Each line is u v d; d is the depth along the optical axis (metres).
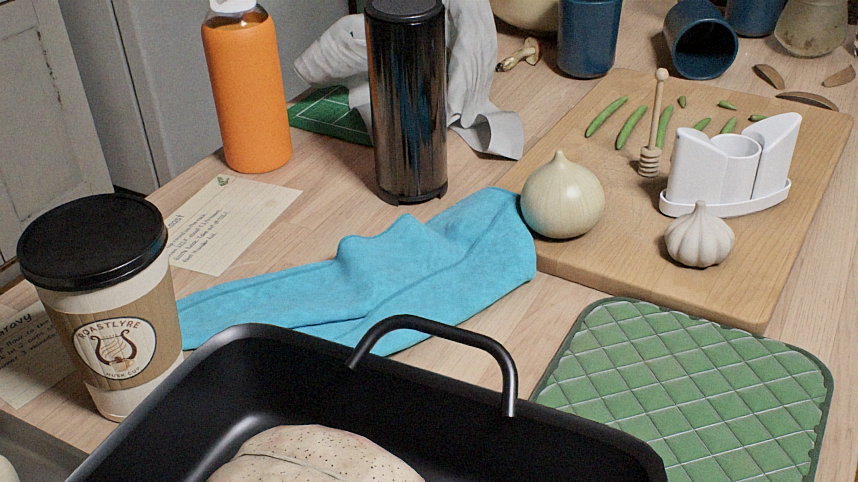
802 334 0.658
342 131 0.950
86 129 2.231
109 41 2.113
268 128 0.857
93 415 0.610
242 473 0.400
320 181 0.868
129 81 2.164
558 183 0.707
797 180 0.806
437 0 0.736
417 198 0.815
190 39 2.205
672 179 0.743
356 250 0.708
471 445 0.531
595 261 0.710
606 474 0.493
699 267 0.699
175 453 0.541
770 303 0.659
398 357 0.650
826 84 1.012
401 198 0.816
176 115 2.232
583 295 0.705
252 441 0.427
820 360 0.622
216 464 0.565
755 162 0.731
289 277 0.711
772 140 0.728
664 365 0.619
